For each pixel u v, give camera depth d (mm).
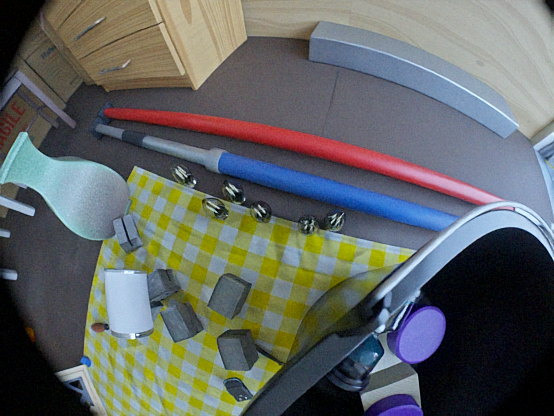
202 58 462
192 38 382
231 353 193
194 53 420
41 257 231
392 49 452
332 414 136
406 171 321
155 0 211
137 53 342
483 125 470
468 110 458
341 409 149
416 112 462
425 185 325
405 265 65
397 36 493
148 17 238
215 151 331
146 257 294
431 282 237
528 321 64
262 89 486
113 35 268
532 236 69
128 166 387
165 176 374
